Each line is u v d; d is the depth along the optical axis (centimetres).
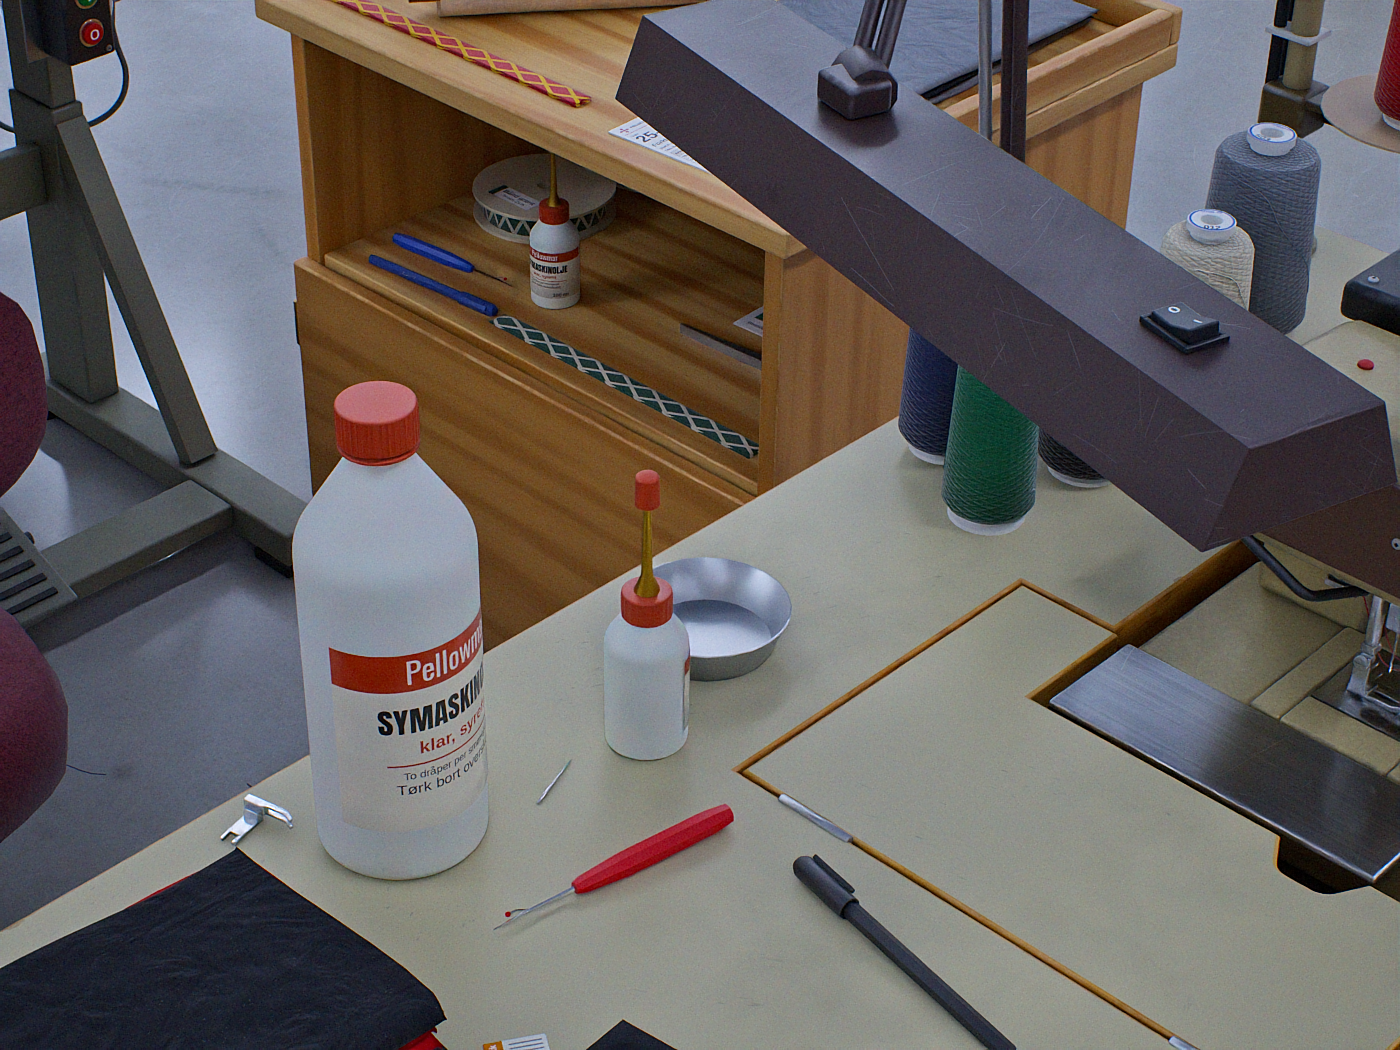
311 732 117.3
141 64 382.8
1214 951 116.7
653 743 126.6
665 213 232.5
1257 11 406.1
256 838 122.1
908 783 126.3
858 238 113.4
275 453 294.3
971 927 117.8
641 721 125.8
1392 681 133.6
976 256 107.2
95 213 274.8
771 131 118.7
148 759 248.5
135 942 110.6
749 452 198.7
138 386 306.1
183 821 241.0
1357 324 132.4
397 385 110.5
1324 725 130.5
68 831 239.6
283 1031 106.5
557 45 204.3
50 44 229.0
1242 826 123.9
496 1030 111.9
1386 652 135.7
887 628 136.9
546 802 124.7
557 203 213.5
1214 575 143.7
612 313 217.2
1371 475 99.6
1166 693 132.5
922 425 148.7
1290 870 134.8
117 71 380.6
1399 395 125.8
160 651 262.9
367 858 118.8
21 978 108.5
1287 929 118.0
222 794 244.4
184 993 108.3
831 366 192.6
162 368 279.3
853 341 193.4
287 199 346.9
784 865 121.1
